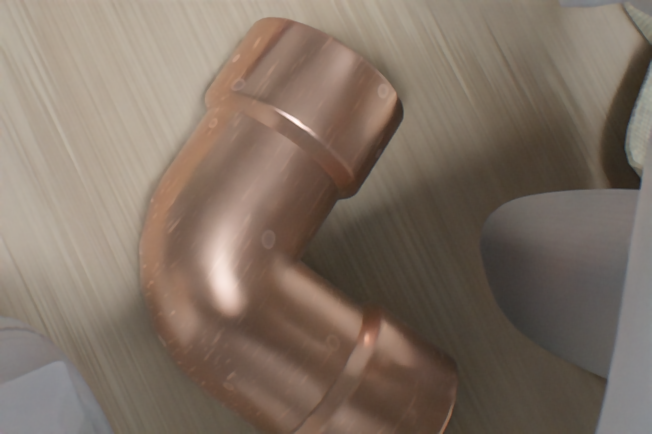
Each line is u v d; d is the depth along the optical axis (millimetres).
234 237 166
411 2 205
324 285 172
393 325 171
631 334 58
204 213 167
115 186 188
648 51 213
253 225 167
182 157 175
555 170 204
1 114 186
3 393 112
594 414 197
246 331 164
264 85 172
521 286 176
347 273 193
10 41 189
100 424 116
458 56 205
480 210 200
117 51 192
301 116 170
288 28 176
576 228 169
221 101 177
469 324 195
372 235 195
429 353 171
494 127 203
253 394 166
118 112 190
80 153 187
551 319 172
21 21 190
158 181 189
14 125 186
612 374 59
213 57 195
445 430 191
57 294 182
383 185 197
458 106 203
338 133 171
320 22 200
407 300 194
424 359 170
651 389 54
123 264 185
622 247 161
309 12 200
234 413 172
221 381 167
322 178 172
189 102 193
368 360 165
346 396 164
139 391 182
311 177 171
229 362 165
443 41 205
